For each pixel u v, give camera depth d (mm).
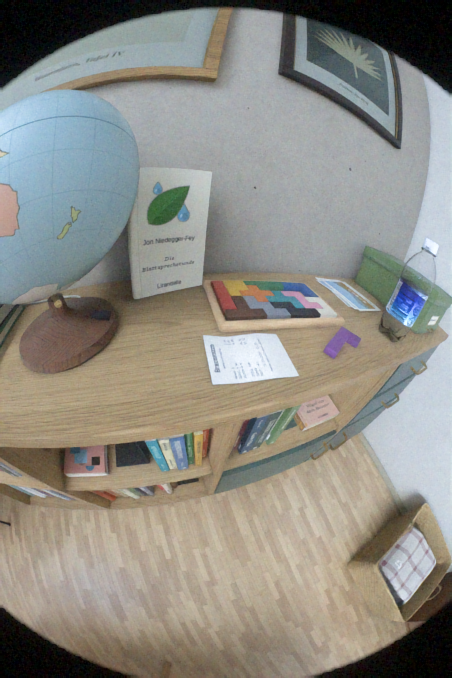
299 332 314
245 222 405
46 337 214
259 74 148
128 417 181
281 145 290
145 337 270
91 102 56
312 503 718
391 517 587
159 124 213
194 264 360
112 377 214
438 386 535
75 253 137
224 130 251
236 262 468
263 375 238
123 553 482
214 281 380
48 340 211
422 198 417
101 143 86
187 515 664
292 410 386
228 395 215
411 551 302
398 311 300
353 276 606
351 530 588
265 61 114
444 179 269
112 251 360
